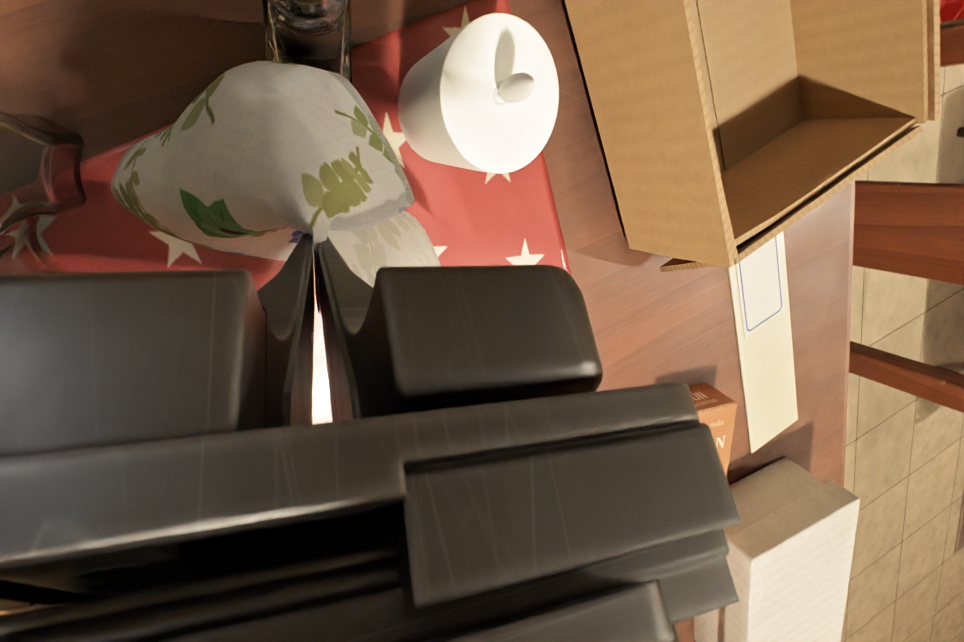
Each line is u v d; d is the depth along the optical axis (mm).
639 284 353
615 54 258
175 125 168
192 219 169
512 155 191
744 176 330
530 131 191
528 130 190
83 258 237
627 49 249
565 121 302
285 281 102
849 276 427
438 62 182
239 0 231
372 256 183
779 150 337
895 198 561
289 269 109
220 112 150
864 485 1905
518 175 301
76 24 213
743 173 334
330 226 140
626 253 342
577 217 322
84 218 233
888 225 578
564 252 325
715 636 450
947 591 2432
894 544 2112
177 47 228
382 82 262
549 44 286
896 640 2376
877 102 306
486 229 303
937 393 591
